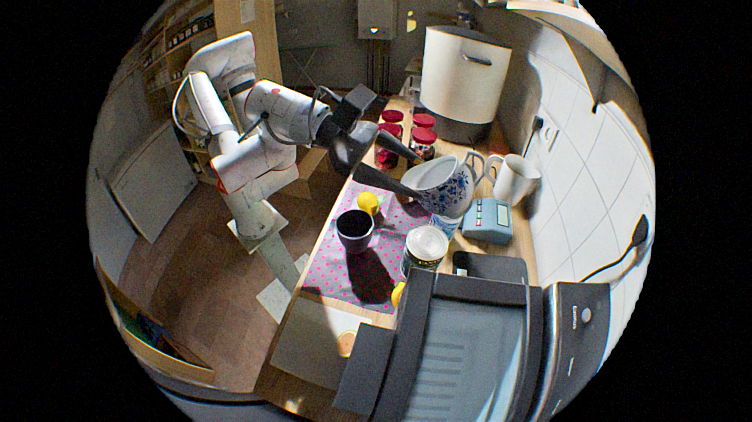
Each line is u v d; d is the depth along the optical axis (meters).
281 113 0.336
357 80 3.433
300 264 1.499
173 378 0.158
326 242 0.585
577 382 0.083
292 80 3.667
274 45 1.443
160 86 1.235
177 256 1.448
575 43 0.224
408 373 0.161
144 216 1.324
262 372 0.346
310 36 3.002
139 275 1.218
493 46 0.589
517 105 0.824
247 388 0.868
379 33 2.504
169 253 1.454
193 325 1.084
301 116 0.335
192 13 0.871
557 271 0.408
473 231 0.569
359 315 0.457
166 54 0.972
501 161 0.640
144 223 1.326
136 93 1.169
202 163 1.864
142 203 1.289
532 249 0.558
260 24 1.190
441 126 0.882
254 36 1.196
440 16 2.354
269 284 1.394
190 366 0.674
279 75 1.653
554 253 0.443
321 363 0.377
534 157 0.649
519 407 0.111
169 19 0.714
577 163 0.393
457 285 0.221
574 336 0.136
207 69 0.447
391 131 0.696
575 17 0.086
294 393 0.323
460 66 0.678
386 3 2.171
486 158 0.851
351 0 2.457
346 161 0.327
